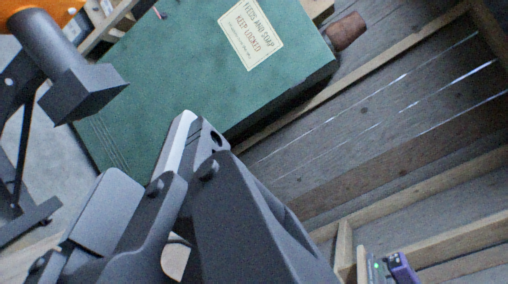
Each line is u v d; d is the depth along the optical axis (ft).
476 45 4.434
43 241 1.606
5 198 3.810
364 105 5.088
